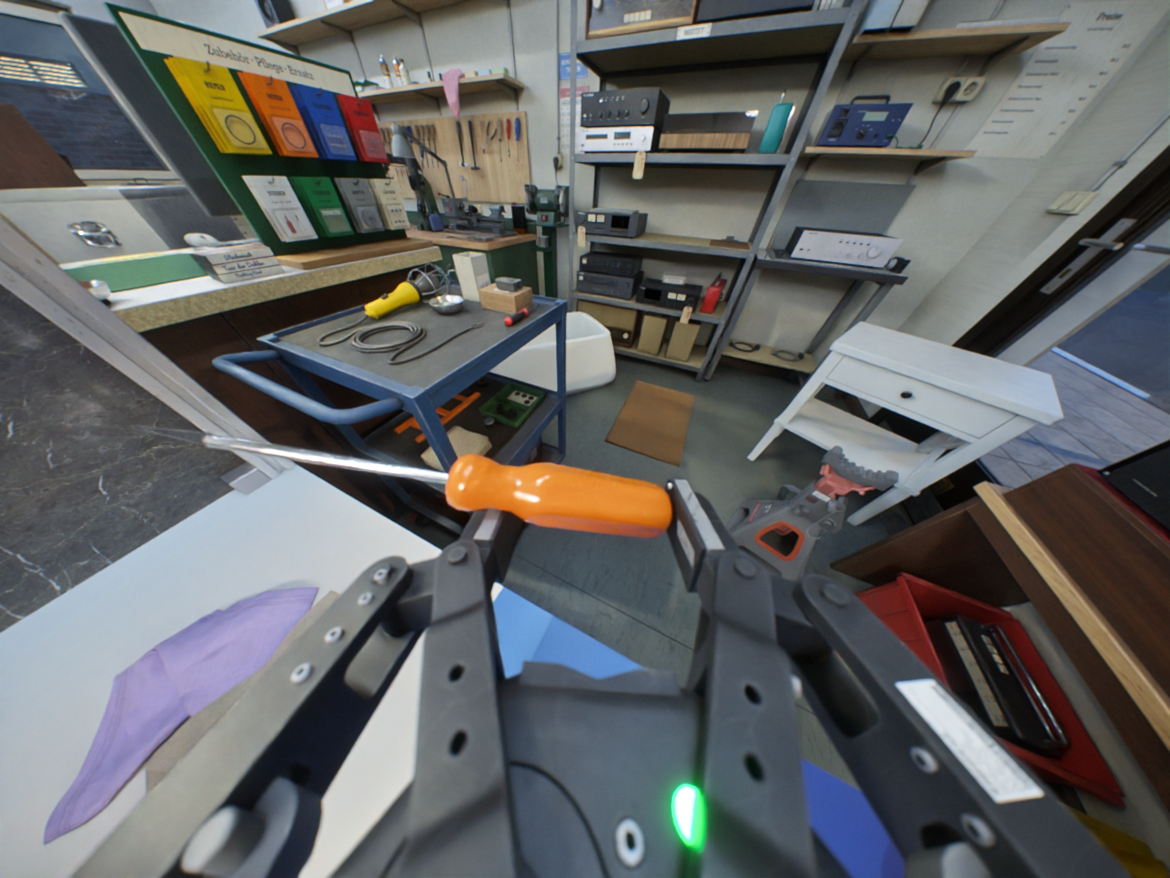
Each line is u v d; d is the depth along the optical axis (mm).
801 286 1733
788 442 1571
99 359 307
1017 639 721
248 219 575
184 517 410
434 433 463
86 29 435
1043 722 615
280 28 1846
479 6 1536
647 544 1098
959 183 1231
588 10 1161
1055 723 589
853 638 52
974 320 1204
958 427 819
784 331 1934
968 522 697
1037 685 660
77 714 257
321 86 604
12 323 258
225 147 498
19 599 306
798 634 61
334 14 1677
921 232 1376
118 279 524
